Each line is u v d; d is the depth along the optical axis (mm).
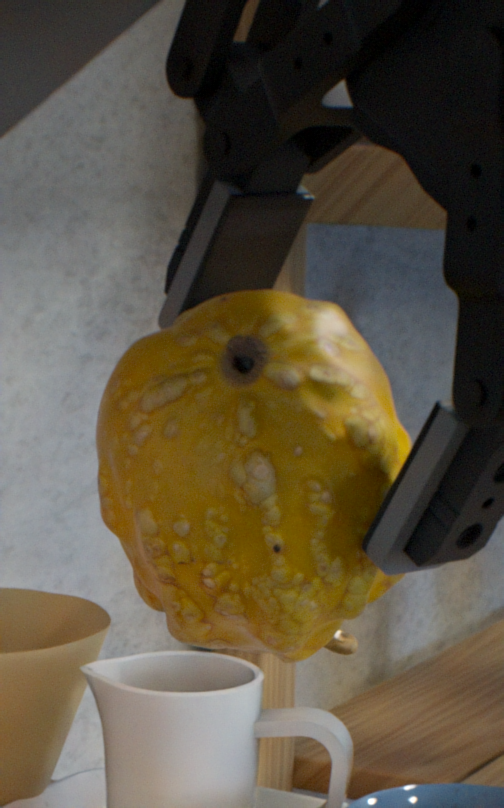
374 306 1318
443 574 1475
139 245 1084
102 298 1064
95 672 833
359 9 378
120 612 1129
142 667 858
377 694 1348
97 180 1042
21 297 1007
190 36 424
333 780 825
